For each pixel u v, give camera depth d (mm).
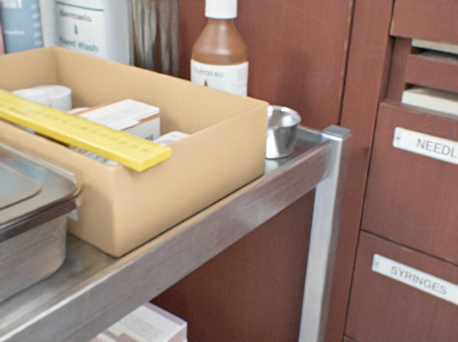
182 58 730
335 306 707
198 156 428
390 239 632
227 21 551
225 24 551
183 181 422
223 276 815
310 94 630
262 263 758
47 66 649
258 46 652
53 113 426
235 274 798
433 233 592
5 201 337
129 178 373
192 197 437
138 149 370
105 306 356
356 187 634
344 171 590
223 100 517
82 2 639
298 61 626
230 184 475
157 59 758
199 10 688
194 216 443
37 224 326
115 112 536
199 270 843
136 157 359
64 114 425
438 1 516
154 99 573
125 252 391
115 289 359
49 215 331
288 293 747
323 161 560
